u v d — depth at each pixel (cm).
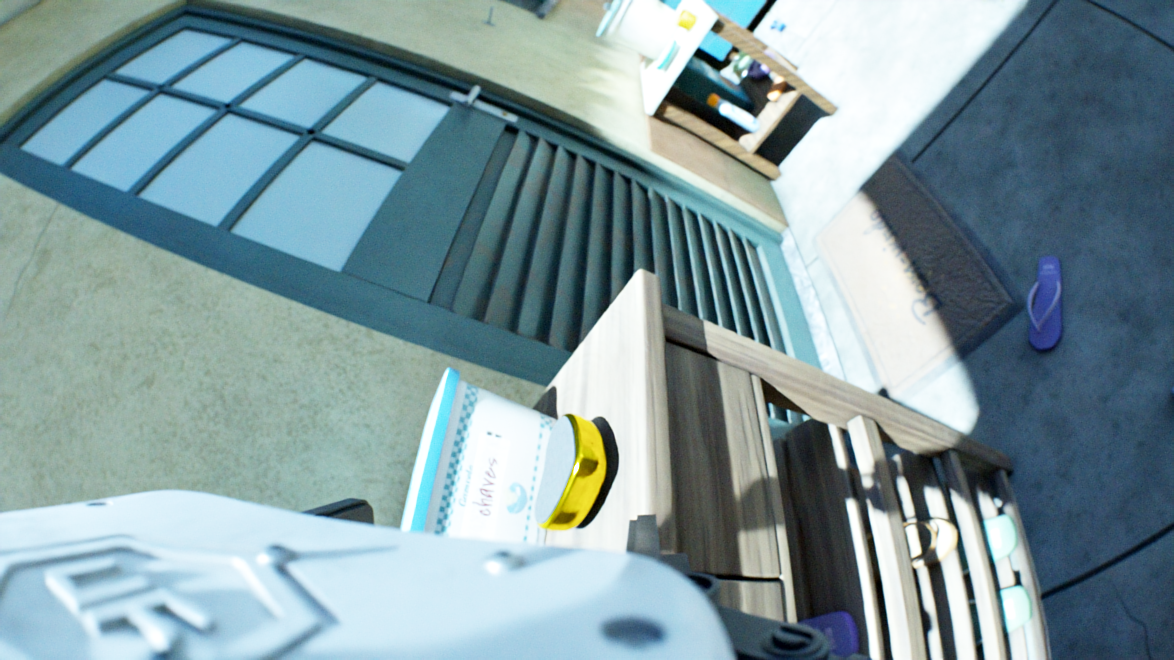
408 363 55.9
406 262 70.8
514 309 78.5
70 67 43.8
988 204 78.7
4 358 21.9
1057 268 59.9
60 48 40.8
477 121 105.2
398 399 52.5
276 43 87.3
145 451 31.9
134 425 32.3
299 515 5.7
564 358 75.4
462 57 113.6
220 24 81.1
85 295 33.7
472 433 34.1
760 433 33.0
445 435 32.9
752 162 156.4
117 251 39.1
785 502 46.5
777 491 30.2
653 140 132.5
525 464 35.3
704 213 132.2
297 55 89.0
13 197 27.7
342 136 81.9
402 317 64.7
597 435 27.7
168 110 60.8
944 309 84.4
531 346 73.6
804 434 47.7
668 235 118.3
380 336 56.0
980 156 82.1
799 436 48.3
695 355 34.2
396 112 94.9
